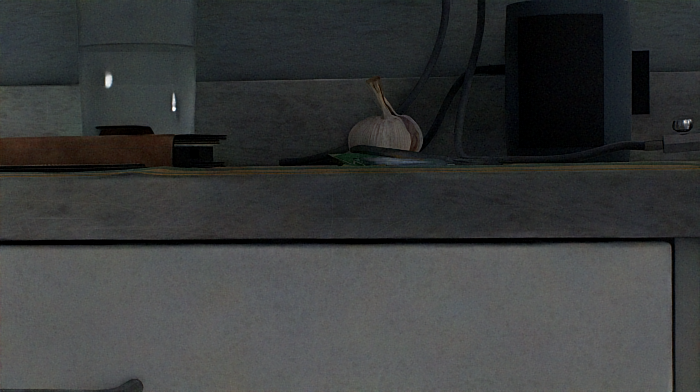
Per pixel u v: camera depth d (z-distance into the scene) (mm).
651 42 1188
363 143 976
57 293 734
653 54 1188
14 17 1267
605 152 995
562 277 697
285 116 1221
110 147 923
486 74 1209
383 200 700
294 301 716
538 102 1072
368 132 976
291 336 717
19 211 727
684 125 984
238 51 1239
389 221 700
